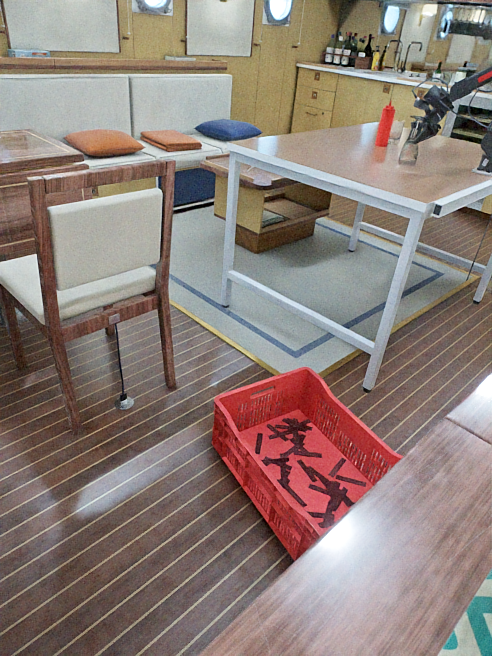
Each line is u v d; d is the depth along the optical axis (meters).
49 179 1.178
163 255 1.590
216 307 2.425
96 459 1.561
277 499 1.339
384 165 1.877
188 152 3.341
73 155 1.899
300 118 4.918
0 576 1.222
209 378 1.956
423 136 1.863
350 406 1.884
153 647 1.115
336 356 2.152
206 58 3.981
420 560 0.423
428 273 2.988
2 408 1.718
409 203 1.534
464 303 2.701
